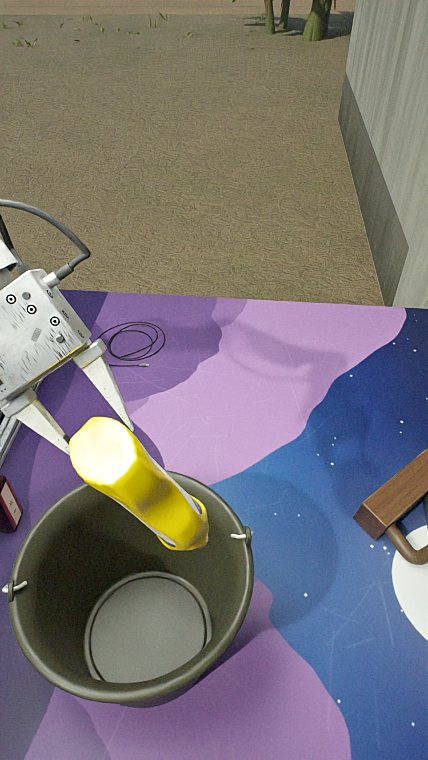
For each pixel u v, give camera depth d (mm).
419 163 2508
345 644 840
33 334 436
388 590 904
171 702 780
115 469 421
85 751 736
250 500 1039
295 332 1434
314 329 1444
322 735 749
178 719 764
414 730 753
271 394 1257
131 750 737
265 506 1028
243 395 1255
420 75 2587
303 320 1474
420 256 2035
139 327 1452
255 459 1114
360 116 4157
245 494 1049
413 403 1234
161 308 1518
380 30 3608
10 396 464
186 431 1172
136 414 1210
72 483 1070
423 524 998
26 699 784
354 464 1103
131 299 1552
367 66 4000
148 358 1356
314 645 839
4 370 442
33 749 738
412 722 761
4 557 951
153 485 437
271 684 798
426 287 1940
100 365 462
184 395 1256
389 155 3116
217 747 739
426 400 1241
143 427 1181
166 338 1416
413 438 1155
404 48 2930
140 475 424
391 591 903
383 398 1247
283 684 798
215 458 1116
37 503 1035
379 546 965
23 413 469
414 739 745
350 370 1320
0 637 849
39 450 1133
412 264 2132
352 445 1141
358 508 968
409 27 2853
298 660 822
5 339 436
